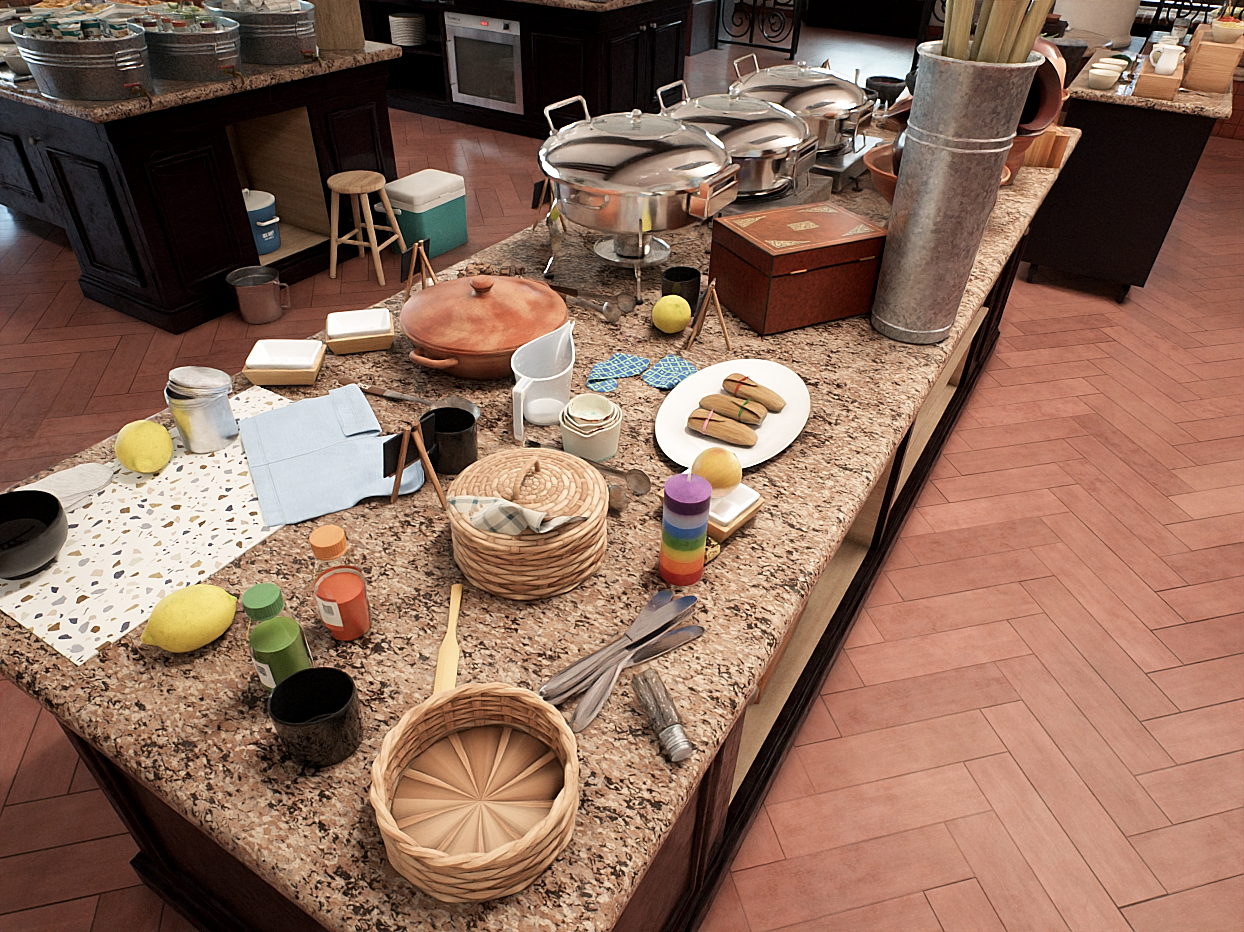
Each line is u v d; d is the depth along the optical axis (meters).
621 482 1.264
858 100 2.369
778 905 1.659
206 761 0.863
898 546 2.535
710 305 1.766
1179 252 4.544
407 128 6.081
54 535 1.046
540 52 5.613
